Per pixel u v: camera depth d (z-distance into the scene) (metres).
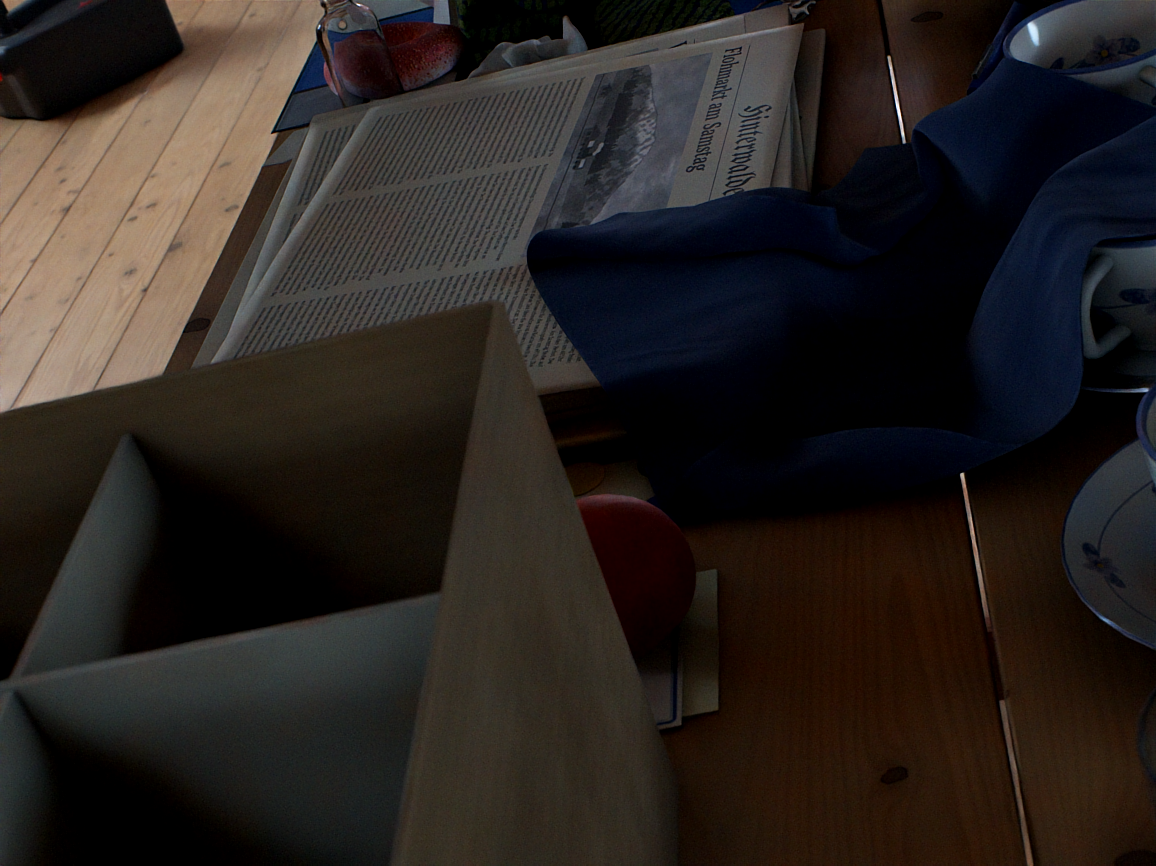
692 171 0.868
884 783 0.553
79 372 2.746
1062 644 0.581
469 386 0.476
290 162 1.094
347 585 0.520
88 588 0.443
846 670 0.598
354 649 0.392
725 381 0.713
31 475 0.495
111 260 3.066
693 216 0.801
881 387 0.723
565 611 0.461
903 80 0.958
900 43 0.997
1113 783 0.529
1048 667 0.575
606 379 0.729
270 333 0.847
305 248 0.914
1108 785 0.529
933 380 0.720
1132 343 0.691
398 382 0.475
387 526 0.506
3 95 3.770
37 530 0.507
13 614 0.527
